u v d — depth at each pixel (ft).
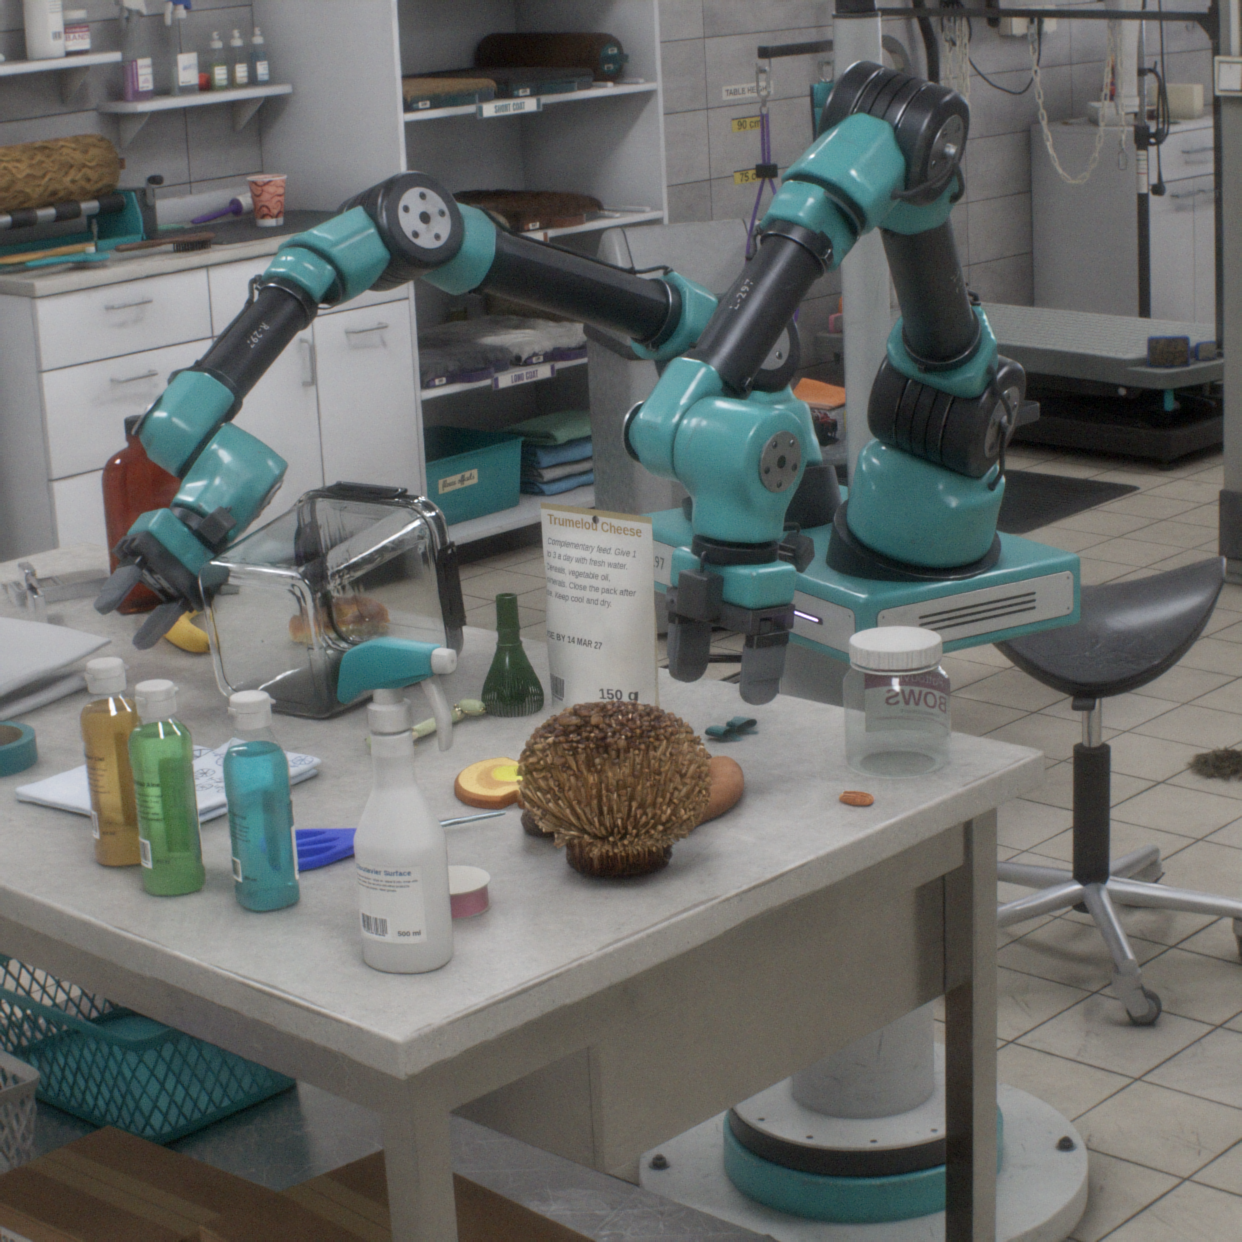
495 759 7.580
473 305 22.316
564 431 21.615
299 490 19.097
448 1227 6.174
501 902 6.604
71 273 17.454
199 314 18.196
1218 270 22.765
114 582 8.226
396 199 9.038
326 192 20.037
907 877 7.336
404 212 9.046
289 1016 6.099
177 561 8.280
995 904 7.637
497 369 20.489
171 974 6.404
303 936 6.442
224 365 8.585
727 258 18.164
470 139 21.999
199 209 20.055
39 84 18.880
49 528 17.658
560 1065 6.752
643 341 9.915
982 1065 7.723
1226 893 13.314
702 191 24.224
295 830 7.090
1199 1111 10.970
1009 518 21.121
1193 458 23.100
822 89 14.836
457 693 8.344
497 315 22.037
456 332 21.347
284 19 19.929
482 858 6.912
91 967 6.886
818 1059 7.317
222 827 7.232
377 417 19.534
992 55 27.136
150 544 8.228
